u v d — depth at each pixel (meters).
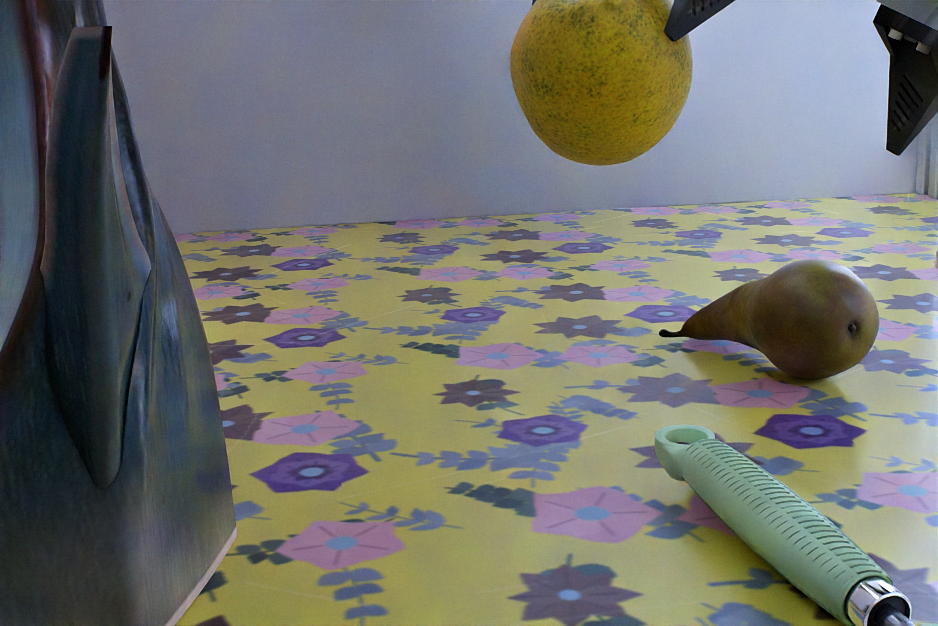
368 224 1.129
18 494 0.351
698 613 0.388
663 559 0.427
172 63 1.079
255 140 1.106
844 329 0.589
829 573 0.375
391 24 1.098
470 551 0.439
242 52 1.086
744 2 1.137
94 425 0.347
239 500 0.492
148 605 0.368
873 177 1.196
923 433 0.540
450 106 1.123
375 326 0.760
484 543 0.445
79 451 0.355
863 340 0.595
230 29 1.079
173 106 1.088
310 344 0.723
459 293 0.841
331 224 1.134
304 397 0.623
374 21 1.095
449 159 1.134
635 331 0.727
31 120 0.350
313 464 0.529
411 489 0.498
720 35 1.141
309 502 0.488
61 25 0.358
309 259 0.976
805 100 1.168
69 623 0.361
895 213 1.096
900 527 0.445
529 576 0.418
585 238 1.025
